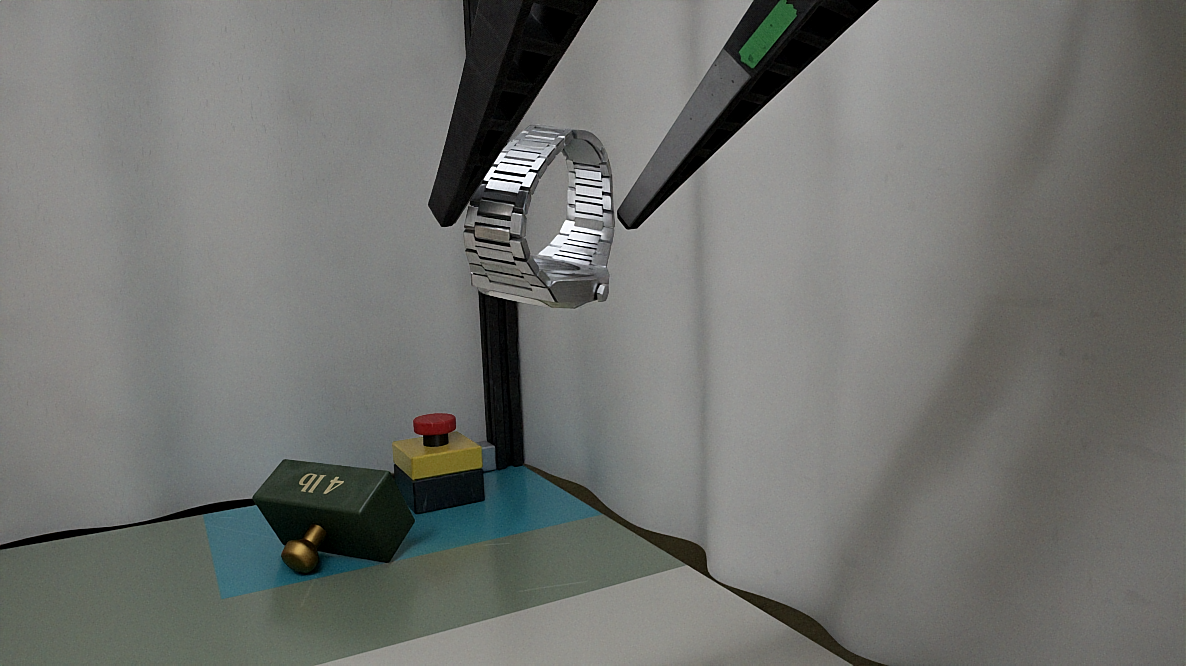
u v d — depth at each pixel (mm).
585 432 810
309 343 824
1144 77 326
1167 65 317
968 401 428
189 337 785
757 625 537
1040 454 394
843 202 471
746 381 565
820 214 495
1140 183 331
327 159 821
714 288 578
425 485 763
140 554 687
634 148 666
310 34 800
